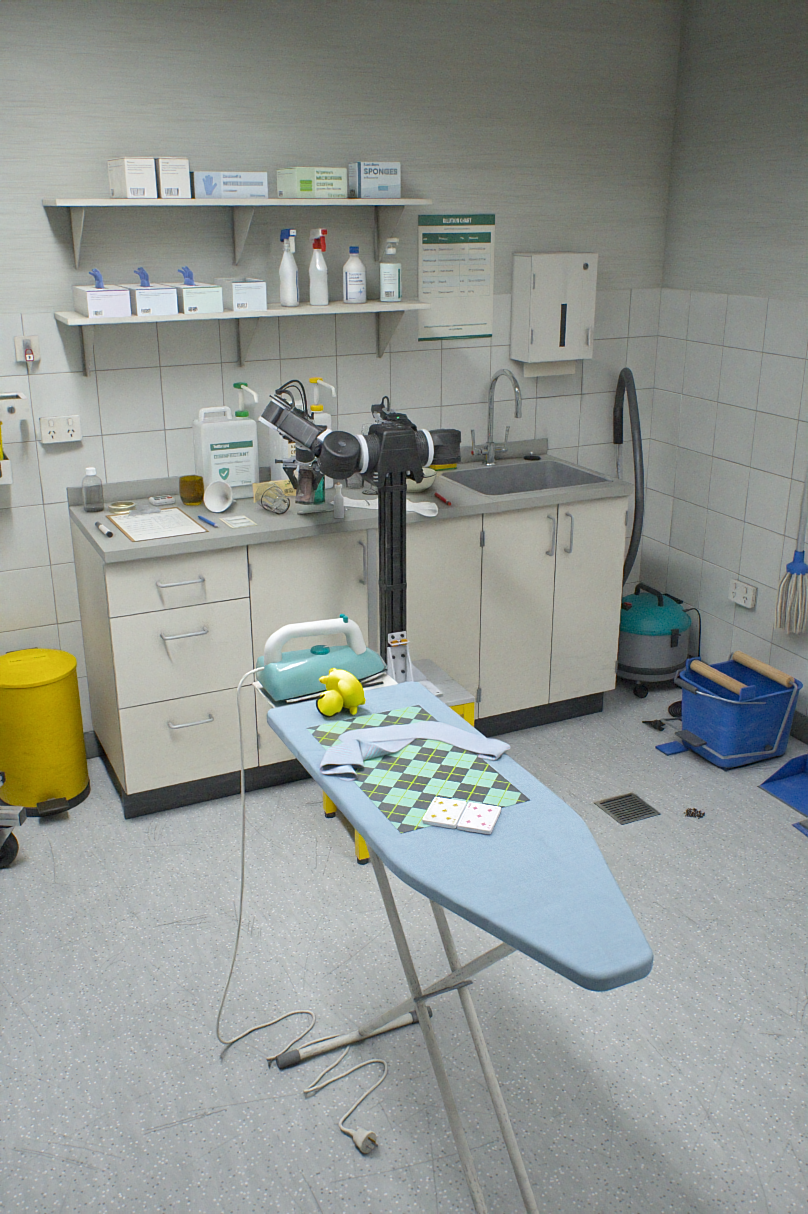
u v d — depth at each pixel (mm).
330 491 3726
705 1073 2453
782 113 3618
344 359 3815
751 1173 2200
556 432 4285
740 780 3698
